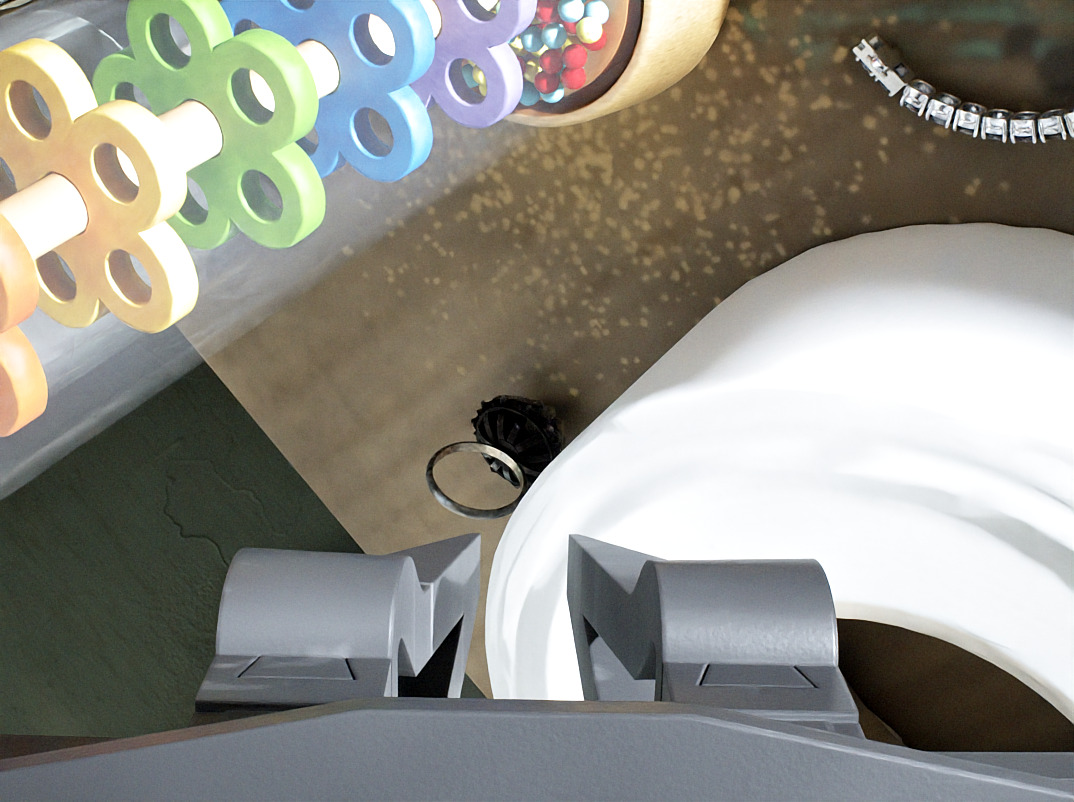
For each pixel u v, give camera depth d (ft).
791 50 0.862
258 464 3.803
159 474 3.649
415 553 0.768
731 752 0.469
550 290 1.039
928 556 0.750
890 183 0.869
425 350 1.128
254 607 0.600
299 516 3.805
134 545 3.543
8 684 3.261
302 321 1.184
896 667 1.033
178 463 3.688
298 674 0.582
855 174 0.878
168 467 3.669
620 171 0.963
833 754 0.469
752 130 0.900
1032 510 0.705
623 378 1.041
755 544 0.803
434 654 0.771
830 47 0.849
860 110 0.857
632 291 1.002
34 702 3.276
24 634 3.323
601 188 0.977
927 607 0.764
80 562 3.457
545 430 1.050
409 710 0.465
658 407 0.796
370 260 1.115
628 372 1.036
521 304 1.058
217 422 3.789
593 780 0.471
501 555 0.913
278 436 1.265
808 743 0.468
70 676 3.340
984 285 0.785
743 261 0.946
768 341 0.792
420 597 0.657
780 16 0.856
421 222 1.071
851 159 0.875
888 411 0.723
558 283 1.032
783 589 0.608
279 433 1.263
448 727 0.467
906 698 1.041
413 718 0.466
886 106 0.848
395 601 0.601
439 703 0.470
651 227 0.971
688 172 0.937
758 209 0.923
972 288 0.784
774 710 0.560
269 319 1.203
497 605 0.936
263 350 1.224
